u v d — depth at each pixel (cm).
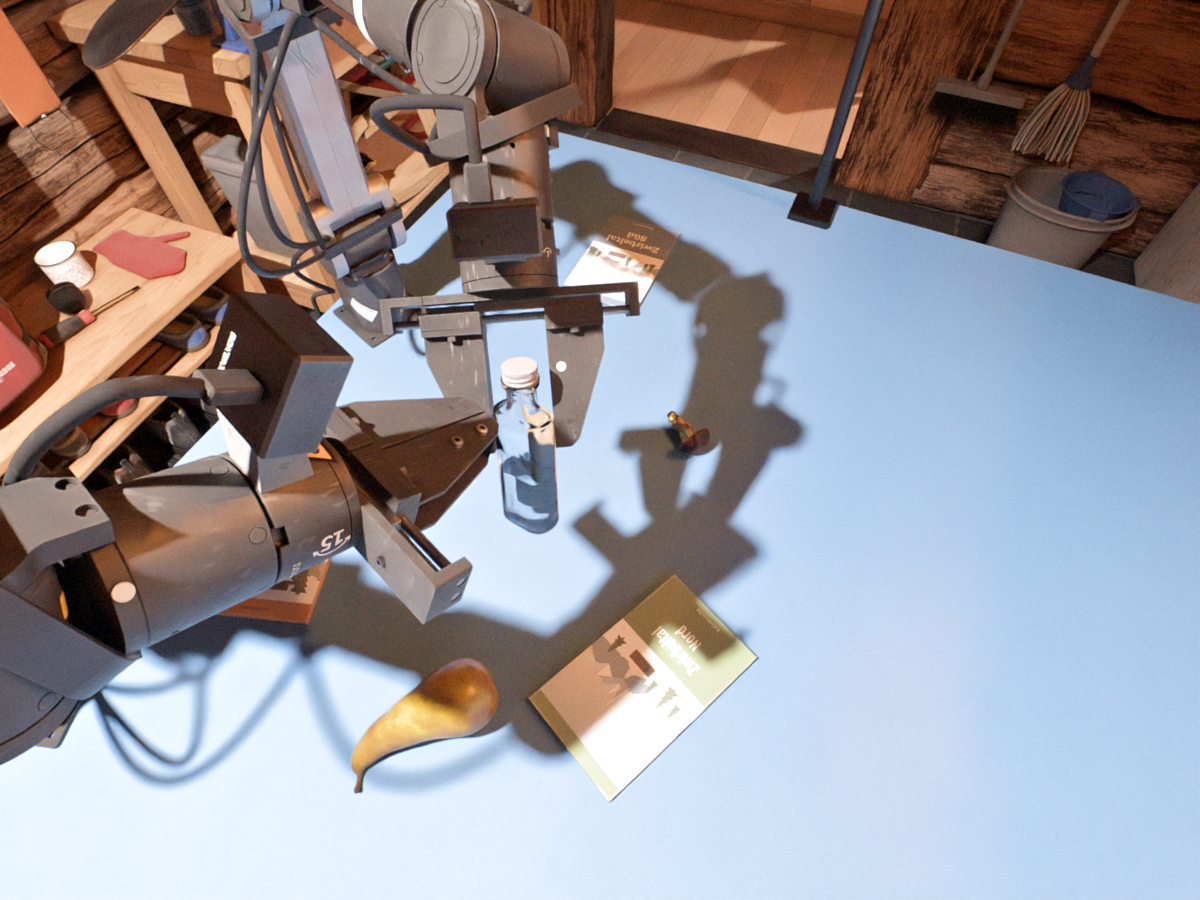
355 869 48.6
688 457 70.3
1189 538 64.8
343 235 68.9
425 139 229.1
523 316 38.1
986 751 53.5
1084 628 59.5
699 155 261.6
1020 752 53.4
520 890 47.9
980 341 80.5
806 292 85.3
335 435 28.7
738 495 67.6
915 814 50.8
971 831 50.1
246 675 56.8
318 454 26.2
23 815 50.2
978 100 200.8
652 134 269.6
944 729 54.5
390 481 27.8
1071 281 87.1
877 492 67.9
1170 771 52.5
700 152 262.1
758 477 68.9
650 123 274.5
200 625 59.3
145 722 54.4
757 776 52.4
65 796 51.1
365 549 27.9
